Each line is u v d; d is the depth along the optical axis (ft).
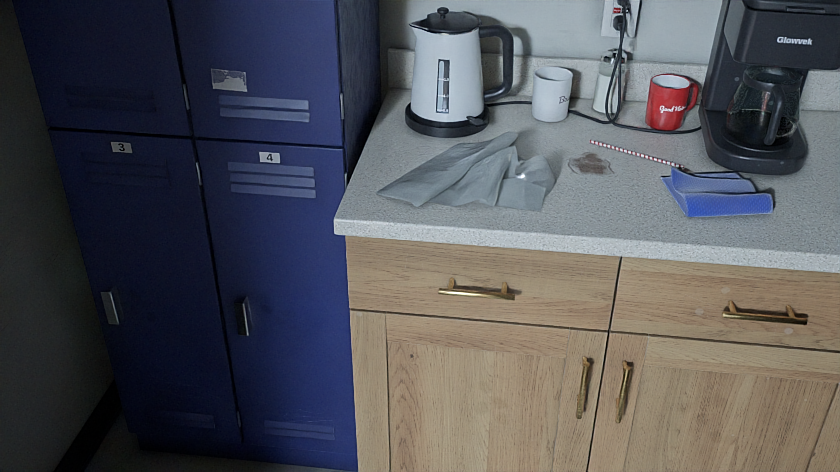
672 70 5.946
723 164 5.193
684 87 5.685
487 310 5.033
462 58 5.378
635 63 5.955
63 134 5.393
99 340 7.122
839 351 4.883
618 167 5.251
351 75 5.222
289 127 5.150
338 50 4.870
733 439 5.370
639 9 5.815
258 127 5.178
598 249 4.598
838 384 4.996
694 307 4.824
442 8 5.395
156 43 4.960
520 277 4.869
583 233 4.602
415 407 5.591
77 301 6.713
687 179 5.014
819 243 4.530
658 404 5.293
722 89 5.534
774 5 4.613
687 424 5.352
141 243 5.798
